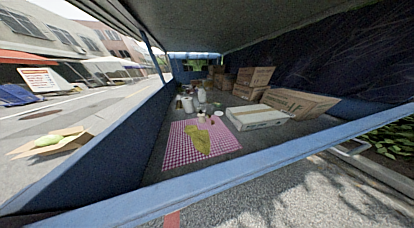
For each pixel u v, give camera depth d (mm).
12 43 4400
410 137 754
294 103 657
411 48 414
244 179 166
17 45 4525
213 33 973
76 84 5095
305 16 699
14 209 117
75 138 1141
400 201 652
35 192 133
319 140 208
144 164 374
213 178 143
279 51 949
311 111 588
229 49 1822
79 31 7702
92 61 5374
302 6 580
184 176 147
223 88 1637
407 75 432
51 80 3804
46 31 5688
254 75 912
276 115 585
